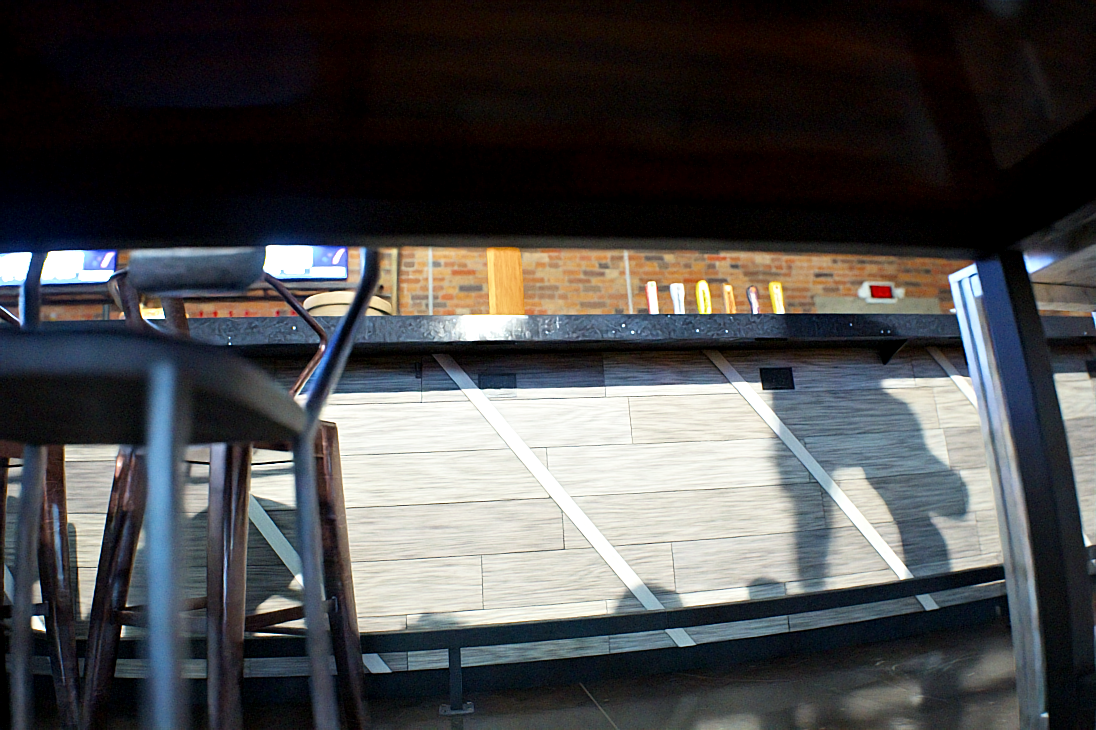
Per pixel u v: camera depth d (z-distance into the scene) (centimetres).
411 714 151.3
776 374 208.0
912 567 197.8
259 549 170.9
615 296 538.8
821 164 65.0
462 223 67.4
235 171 60.0
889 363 216.1
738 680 164.2
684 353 205.2
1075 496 69.7
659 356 203.6
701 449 197.5
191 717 146.5
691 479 194.5
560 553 182.9
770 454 200.5
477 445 187.4
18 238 59.7
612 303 536.7
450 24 43.6
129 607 118.0
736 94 53.0
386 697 166.3
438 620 173.2
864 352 215.6
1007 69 48.9
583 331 176.2
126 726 136.0
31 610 63.2
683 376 203.0
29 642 62.4
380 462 182.0
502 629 157.9
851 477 202.7
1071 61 47.0
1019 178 68.1
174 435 36.3
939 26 44.3
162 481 35.0
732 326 183.6
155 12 39.2
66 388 39.8
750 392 204.4
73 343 35.8
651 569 185.5
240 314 487.0
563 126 56.6
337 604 131.0
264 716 149.5
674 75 50.3
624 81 50.9
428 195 67.5
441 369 191.8
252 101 49.9
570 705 153.6
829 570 193.5
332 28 42.9
